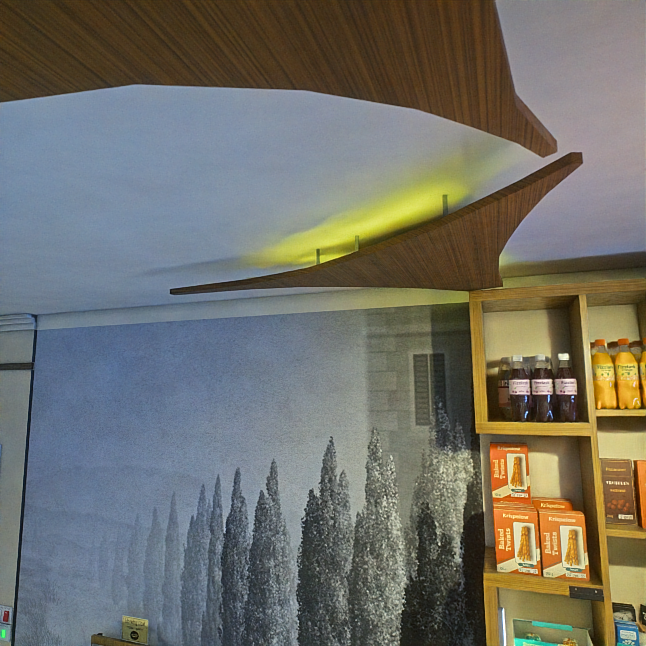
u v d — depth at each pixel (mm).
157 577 2396
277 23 481
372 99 609
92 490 2594
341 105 785
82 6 458
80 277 1953
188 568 2345
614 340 1862
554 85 738
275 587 2188
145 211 1241
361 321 2210
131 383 2597
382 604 2024
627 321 1855
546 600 1828
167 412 2498
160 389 2530
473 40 507
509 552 1646
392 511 2058
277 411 2293
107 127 845
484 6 462
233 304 2448
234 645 2218
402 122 837
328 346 2249
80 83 572
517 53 667
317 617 2107
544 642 1588
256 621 2197
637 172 1039
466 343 2043
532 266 1836
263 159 967
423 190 1124
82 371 2721
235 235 1440
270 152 939
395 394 2116
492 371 1995
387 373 2140
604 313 1885
